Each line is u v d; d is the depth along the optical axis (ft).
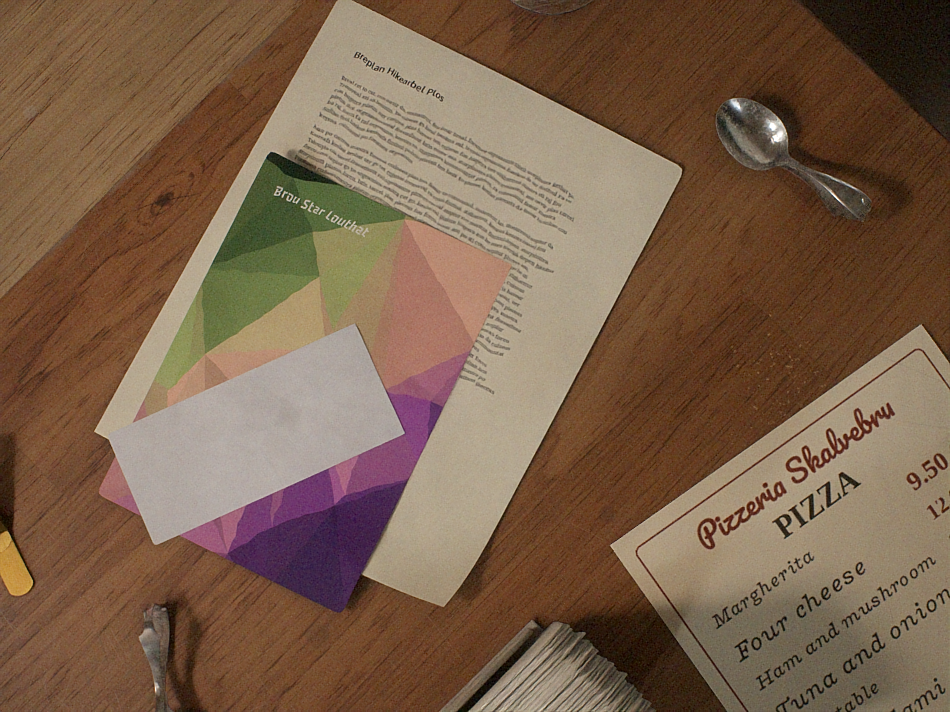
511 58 3.527
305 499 3.403
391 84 3.517
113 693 3.365
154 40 4.532
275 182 3.462
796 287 3.466
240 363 3.437
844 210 3.481
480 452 3.416
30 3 4.547
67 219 4.472
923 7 6.092
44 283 3.469
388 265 3.464
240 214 3.449
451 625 3.382
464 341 3.443
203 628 3.381
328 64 3.524
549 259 3.467
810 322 3.457
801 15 3.538
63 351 3.451
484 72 3.517
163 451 3.414
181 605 3.387
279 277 3.461
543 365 3.438
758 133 3.489
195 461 3.411
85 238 3.480
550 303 3.456
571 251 3.469
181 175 3.497
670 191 3.485
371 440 3.416
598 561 3.397
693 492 3.410
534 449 3.417
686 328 3.456
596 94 3.517
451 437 3.420
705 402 3.437
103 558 3.399
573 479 3.418
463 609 3.386
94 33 4.535
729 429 3.430
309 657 3.374
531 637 3.366
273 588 3.391
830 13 6.089
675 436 3.428
